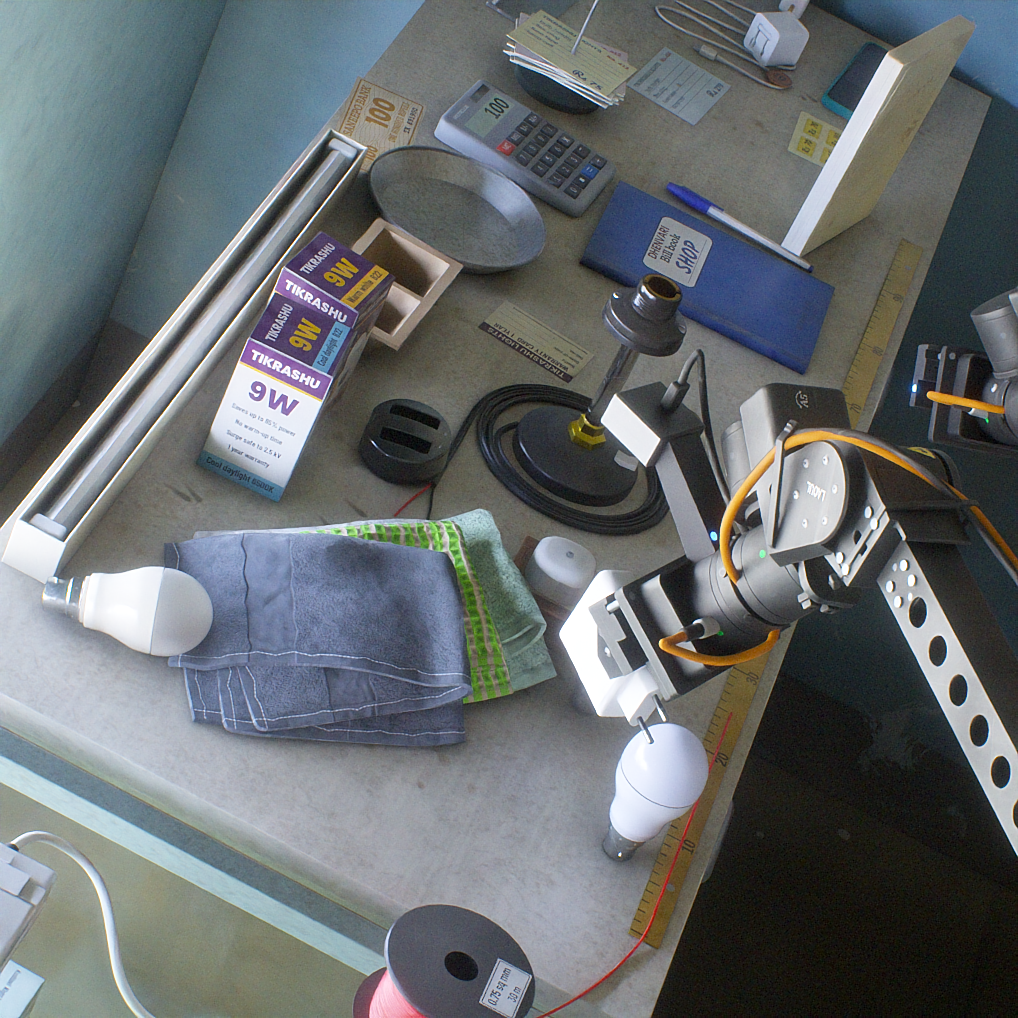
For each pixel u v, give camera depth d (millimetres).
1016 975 3434
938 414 2125
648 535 2236
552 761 2005
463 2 2737
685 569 1709
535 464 2227
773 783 3523
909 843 3537
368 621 1957
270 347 2028
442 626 1977
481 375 2308
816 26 2975
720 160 2701
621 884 1941
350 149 2408
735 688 2136
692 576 1695
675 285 2176
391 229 2341
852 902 3419
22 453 3394
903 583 1549
